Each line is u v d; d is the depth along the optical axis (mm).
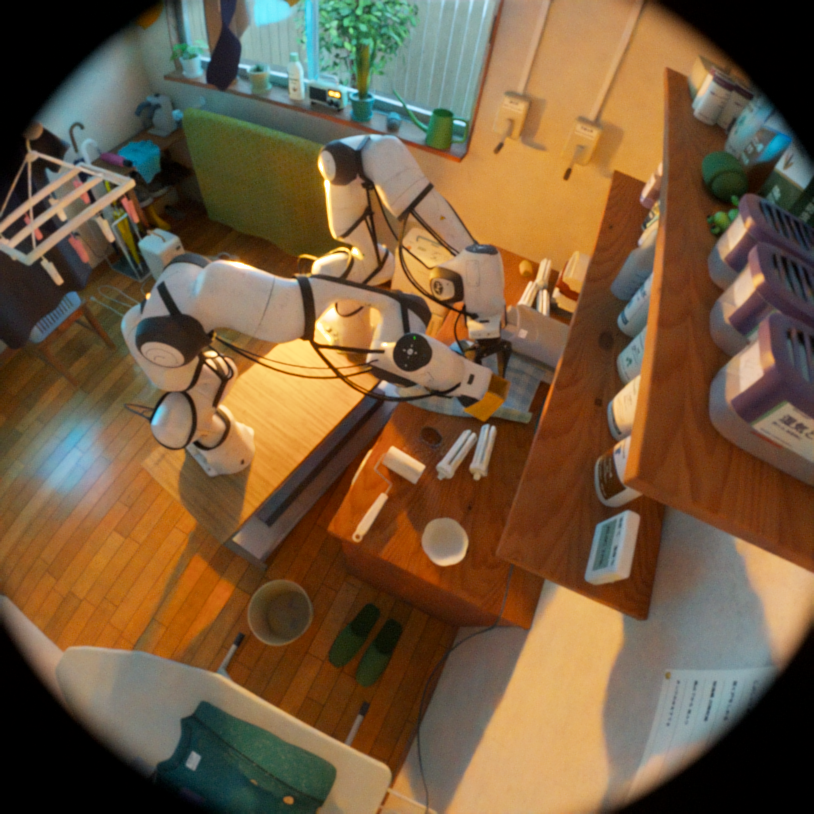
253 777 640
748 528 268
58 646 1334
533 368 1230
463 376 782
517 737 689
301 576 1617
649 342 362
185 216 2477
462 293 875
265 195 2001
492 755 738
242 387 1348
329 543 1697
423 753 1144
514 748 676
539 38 1222
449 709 1145
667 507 612
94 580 1490
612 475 573
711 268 425
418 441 1109
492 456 1112
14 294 1175
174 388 807
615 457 576
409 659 1506
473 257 822
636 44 1107
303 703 1384
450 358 729
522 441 1147
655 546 580
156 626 1446
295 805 627
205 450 1042
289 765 670
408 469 1012
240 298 615
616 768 414
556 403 693
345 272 1152
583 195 1591
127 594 1486
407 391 1152
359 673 1431
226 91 1763
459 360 773
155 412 901
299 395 1357
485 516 1024
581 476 627
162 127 2078
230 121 1757
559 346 1251
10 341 1205
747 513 274
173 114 1842
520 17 1192
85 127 1787
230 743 694
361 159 887
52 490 1642
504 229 1873
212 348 797
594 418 686
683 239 446
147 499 1689
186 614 1485
